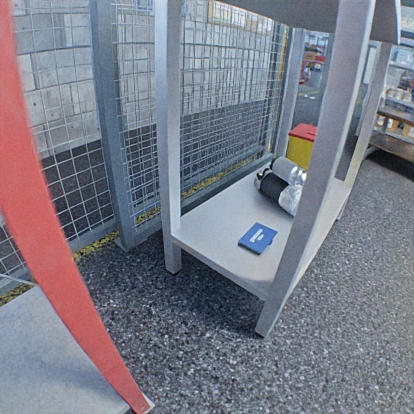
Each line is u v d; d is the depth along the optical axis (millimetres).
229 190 941
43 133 1537
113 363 294
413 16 12695
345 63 272
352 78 275
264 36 3069
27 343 456
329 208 873
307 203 400
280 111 1434
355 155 950
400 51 1828
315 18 605
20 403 346
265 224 779
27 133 125
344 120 307
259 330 643
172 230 718
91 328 235
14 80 107
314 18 608
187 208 1074
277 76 1326
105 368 283
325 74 2062
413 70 1852
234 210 835
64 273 185
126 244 864
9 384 371
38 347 454
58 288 185
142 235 914
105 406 378
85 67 1566
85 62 1547
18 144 123
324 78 2086
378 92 784
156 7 414
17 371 398
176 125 563
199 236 720
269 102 1406
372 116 838
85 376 422
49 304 553
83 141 1820
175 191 659
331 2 399
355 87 280
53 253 171
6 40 94
